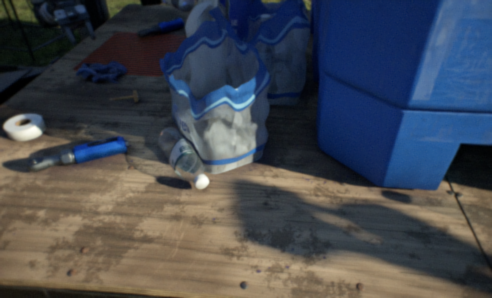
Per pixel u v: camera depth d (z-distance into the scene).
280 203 0.802
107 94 1.184
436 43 0.611
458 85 0.651
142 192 0.830
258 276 0.661
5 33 3.111
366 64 0.712
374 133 0.772
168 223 0.758
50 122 1.055
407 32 0.625
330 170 0.889
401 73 0.662
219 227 0.749
